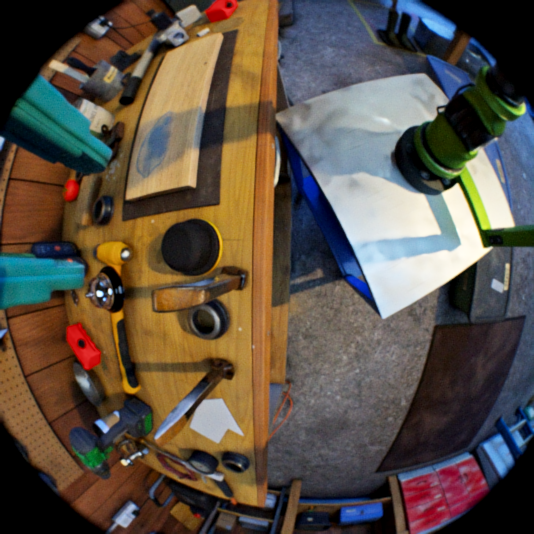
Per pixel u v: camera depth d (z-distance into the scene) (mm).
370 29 778
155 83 256
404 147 332
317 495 1334
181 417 170
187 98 246
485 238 274
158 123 260
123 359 313
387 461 1143
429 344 1034
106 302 264
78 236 357
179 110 251
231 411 307
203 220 265
